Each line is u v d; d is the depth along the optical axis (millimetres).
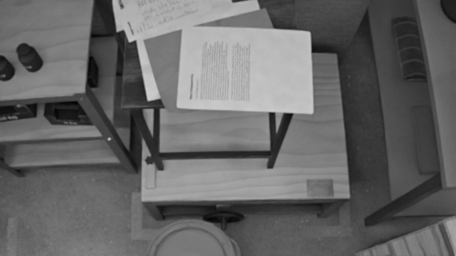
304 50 1022
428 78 1164
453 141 1116
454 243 1019
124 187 1928
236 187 1534
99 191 1926
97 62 1531
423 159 1656
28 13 1216
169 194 1532
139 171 1938
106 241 1890
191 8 1042
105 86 1514
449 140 1117
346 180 1534
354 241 1879
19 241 1893
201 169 1546
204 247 1642
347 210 1901
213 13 1041
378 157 1939
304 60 1018
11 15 1216
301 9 1434
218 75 1011
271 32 1030
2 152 1962
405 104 1727
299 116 1575
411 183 1672
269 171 1542
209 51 1022
